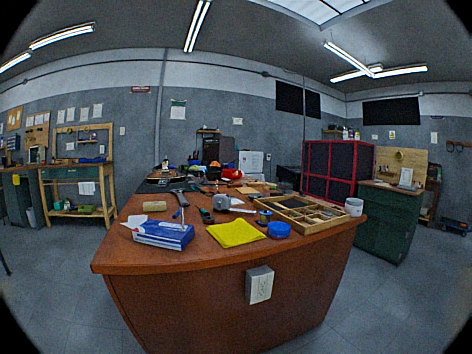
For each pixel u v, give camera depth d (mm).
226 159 2238
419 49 1131
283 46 2244
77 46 1352
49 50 1019
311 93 3386
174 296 403
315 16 1519
